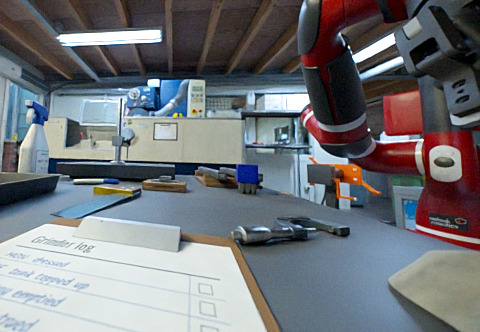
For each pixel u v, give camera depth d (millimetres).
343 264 153
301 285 125
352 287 124
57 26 2356
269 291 118
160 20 2521
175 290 110
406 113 626
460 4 154
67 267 130
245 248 175
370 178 5025
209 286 115
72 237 178
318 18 302
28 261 135
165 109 2609
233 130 2208
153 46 3108
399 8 249
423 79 572
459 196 495
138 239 170
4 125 3234
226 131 2216
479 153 511
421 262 114
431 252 113
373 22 2433
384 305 109
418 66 143
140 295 105
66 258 141
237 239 180
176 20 2511
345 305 108
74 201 337
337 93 380
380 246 190
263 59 3304
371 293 119
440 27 135
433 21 140
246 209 320
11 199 303
